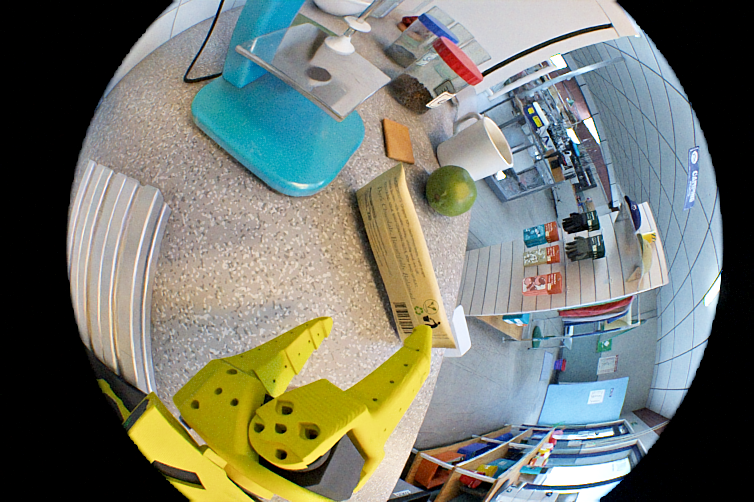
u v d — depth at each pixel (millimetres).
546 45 365
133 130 62
